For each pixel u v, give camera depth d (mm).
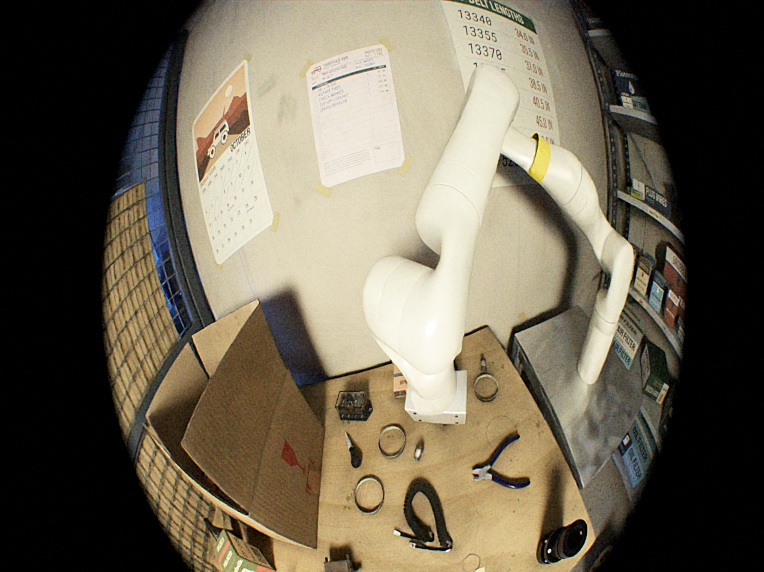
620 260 165
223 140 302
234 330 307
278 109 319
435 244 182
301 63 283
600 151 377
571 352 391
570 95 307
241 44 187
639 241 347
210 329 297
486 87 169
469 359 501
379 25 268
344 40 277
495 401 378
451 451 329
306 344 563
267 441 220
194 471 154
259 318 278
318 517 256
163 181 192
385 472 329
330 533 229
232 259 433
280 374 315
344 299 522
